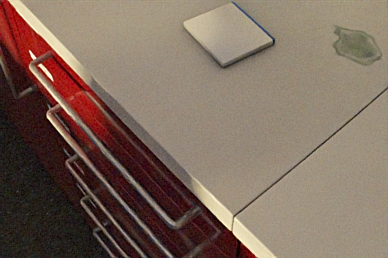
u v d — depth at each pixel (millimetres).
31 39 721
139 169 622
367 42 564
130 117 502
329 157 466
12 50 887
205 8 600
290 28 578
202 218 533
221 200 439
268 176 454
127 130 575
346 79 528
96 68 539
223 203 437
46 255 1353
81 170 946
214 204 447
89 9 602
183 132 485
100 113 628
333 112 499
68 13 598
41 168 1534
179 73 533
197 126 489
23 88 997
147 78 529
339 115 497
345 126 488
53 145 1062
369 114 498
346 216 427
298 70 536
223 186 447
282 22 584
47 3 612
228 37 556
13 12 728
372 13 598
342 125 490
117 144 642
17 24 747
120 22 586
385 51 555
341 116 496
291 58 547
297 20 587
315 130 486
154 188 615
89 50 557
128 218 839
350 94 514
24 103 1089
